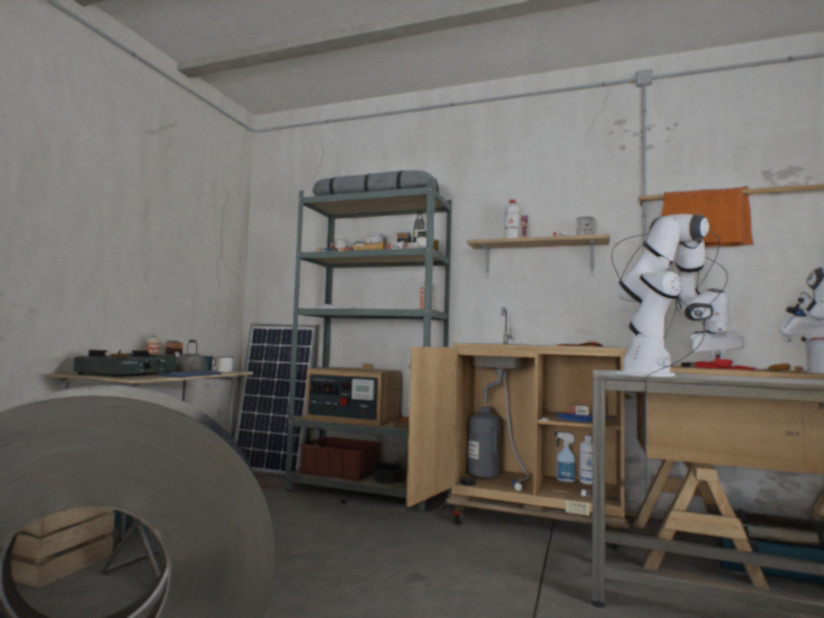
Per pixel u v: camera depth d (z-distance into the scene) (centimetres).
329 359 339.5
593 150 292.0
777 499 249.6
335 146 350.7
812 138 256.3
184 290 312.8
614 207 285.8
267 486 303.0
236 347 359.1
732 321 262.0
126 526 229.3
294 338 301.5
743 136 266.8
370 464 300.6
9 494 96.2
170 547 106.5
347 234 342.2
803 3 238.2
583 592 184.6
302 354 340.2
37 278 229.5
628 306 279.3
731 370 207.4
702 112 274.3
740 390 164.8
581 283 288.7
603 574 174.2
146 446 105.7
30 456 97.8
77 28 246.8
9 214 218.3
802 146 257.5
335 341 339.0
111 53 264.4
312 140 357.4
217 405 341.1
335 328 339.8
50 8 234.4
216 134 338.8
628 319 278.8
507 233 291.3
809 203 254.6
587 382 274.5
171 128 302.4
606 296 283.6
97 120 257.0
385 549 217.4
